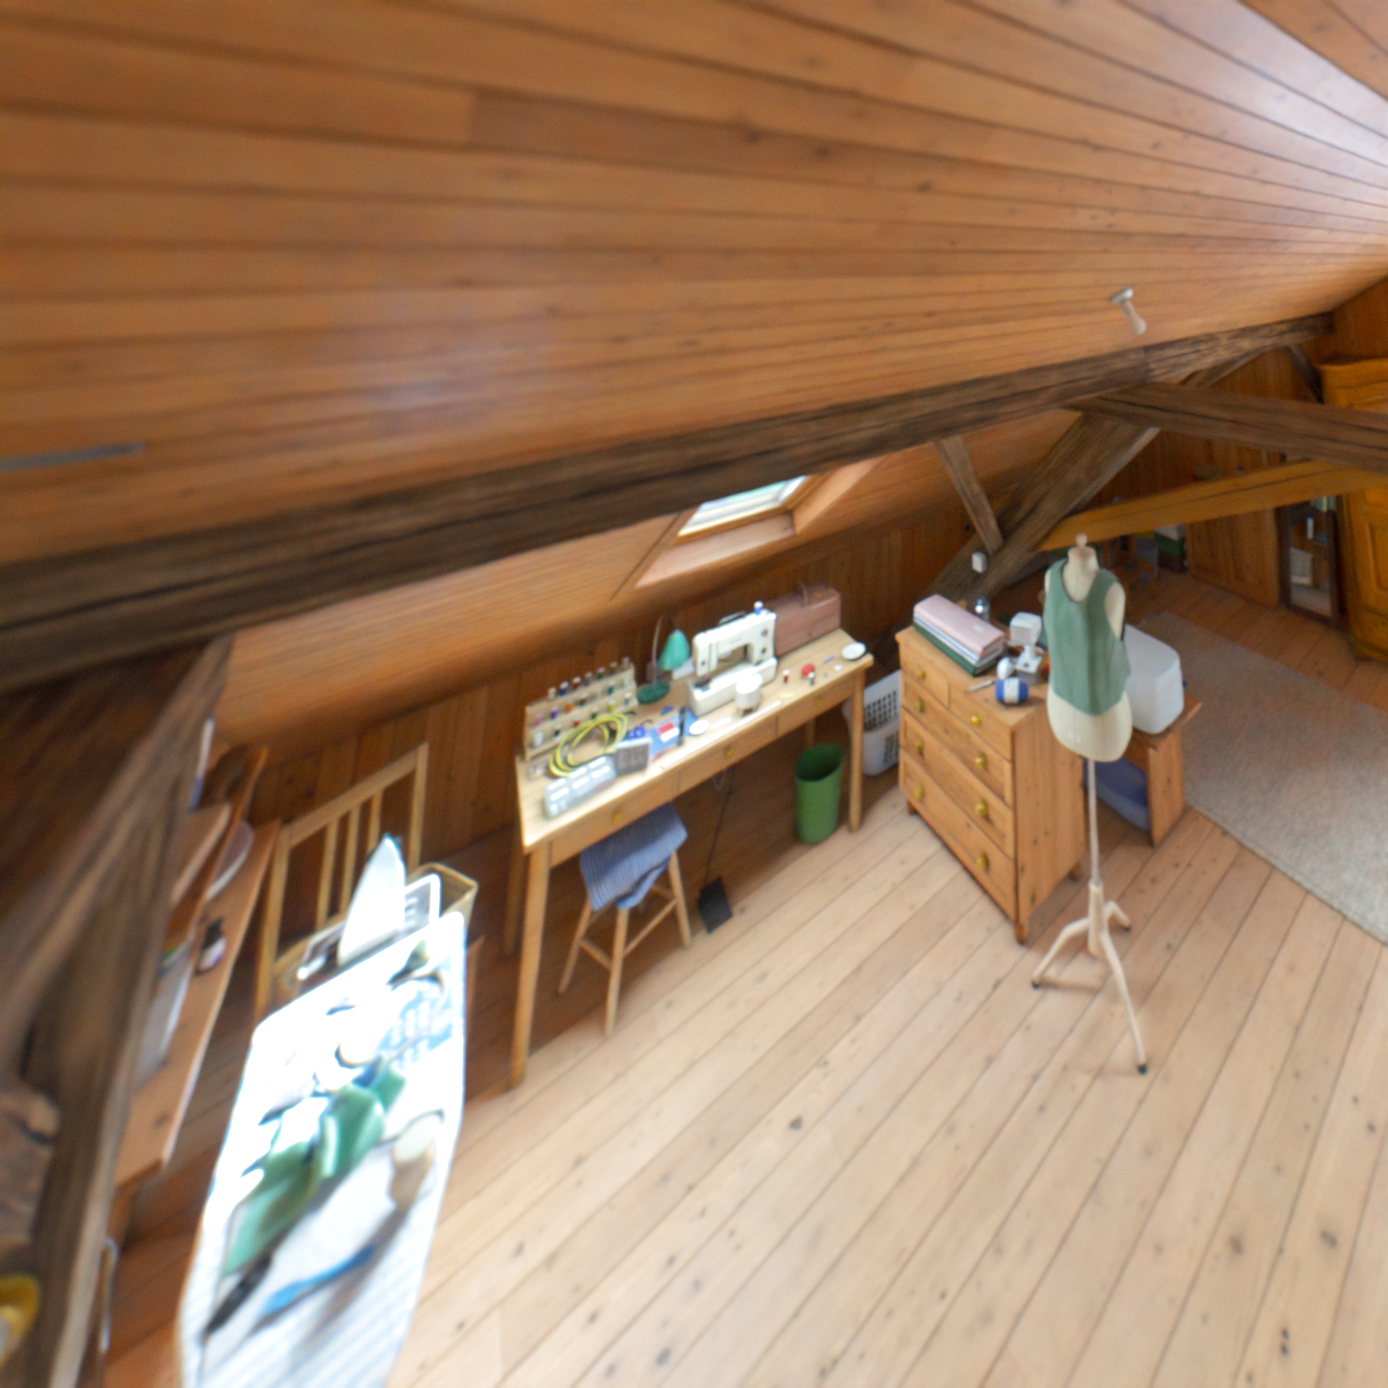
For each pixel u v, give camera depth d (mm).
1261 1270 1563
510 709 2971
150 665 903
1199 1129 1821
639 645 3370
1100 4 860
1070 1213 1666
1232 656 4017
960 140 981
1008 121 993
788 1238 1635
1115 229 1564
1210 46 1069
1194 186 1549
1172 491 2678
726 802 3005
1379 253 3559
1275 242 2349
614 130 693
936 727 2774
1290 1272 1559
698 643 2708
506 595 1920
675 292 993
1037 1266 1578
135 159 518
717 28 644
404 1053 1392
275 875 1851
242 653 1438
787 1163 1774
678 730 2458
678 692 2770
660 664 2632
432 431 1026
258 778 2432
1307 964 2243
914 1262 1590
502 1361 1466
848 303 1278
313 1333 1023
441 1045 1405
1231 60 1129
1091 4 853
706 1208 1692
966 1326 1491
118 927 868
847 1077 1961
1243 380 5267
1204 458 5455
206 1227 1142
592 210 777
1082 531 2985
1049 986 2196
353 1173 1206
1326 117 1544
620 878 2209
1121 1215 1660
